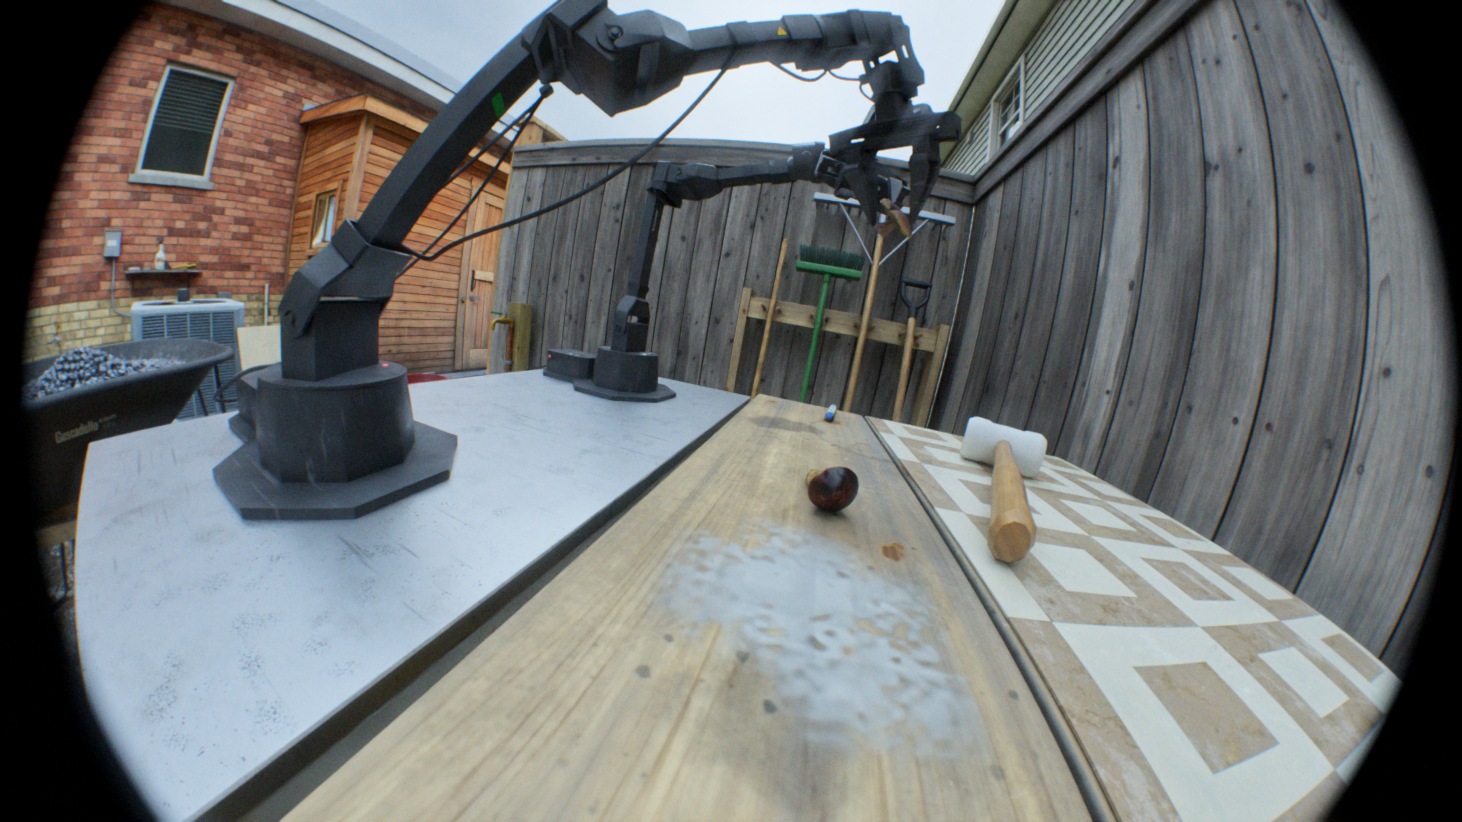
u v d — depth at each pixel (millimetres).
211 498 120
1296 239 163
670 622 123
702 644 116
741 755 78
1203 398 327
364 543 161
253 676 61
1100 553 212
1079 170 645
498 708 74
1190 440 342
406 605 136
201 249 1359
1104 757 65
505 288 1855
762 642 120
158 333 669
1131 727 73
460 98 187
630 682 95
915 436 533
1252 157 202
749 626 127
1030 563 194
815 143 533
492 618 167
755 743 82
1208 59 217
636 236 1656
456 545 189
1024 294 895
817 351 1578
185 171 1165
